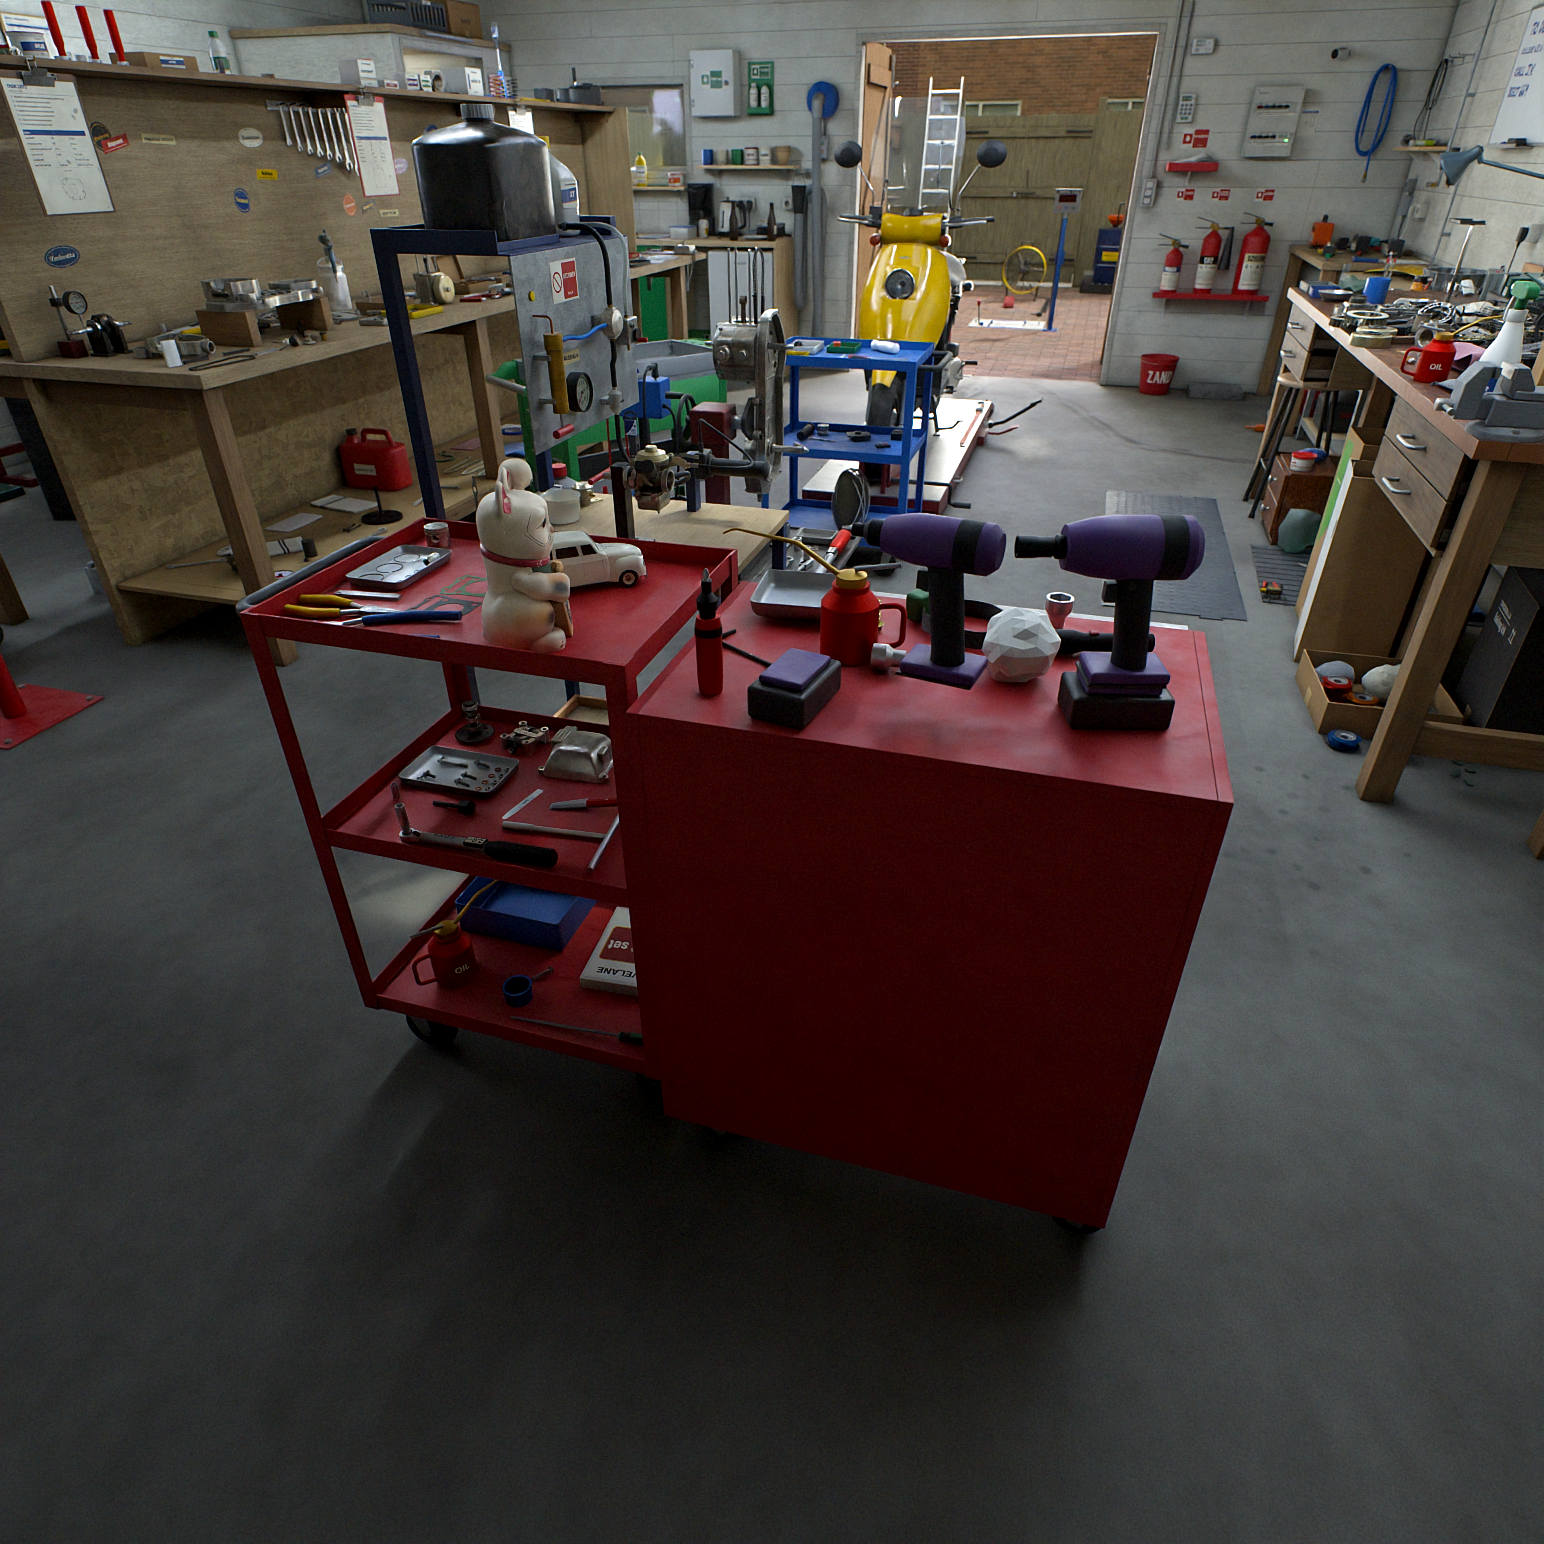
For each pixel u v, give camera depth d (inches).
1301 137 232.65
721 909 50.74
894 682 48.34
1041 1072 50.08
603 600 56.31
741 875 49.10
